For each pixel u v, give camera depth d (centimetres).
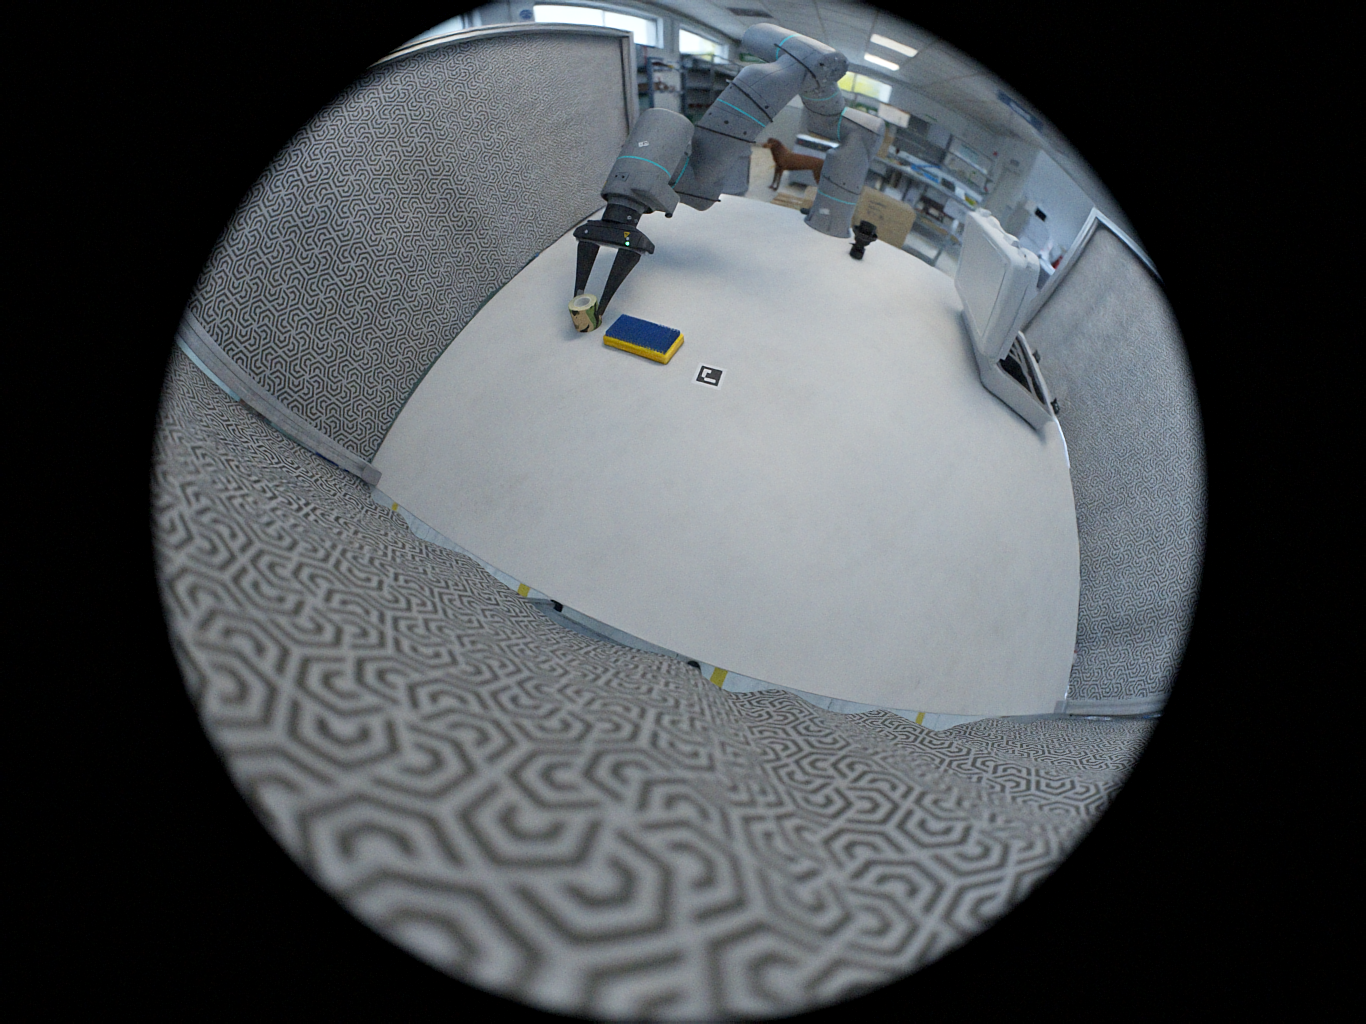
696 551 36.1
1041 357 51.1
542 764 6.8
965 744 14.4
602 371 45.4
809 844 5.8
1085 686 17.4
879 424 42.1
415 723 5.8
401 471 40.4
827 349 47.2
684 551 36.1
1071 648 25.7
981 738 19.5
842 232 63.8
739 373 44.9
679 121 25.1
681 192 41.3
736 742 14.9
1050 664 25.9
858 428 41.7
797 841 6.0
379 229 22.2
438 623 14.5
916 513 37.2
